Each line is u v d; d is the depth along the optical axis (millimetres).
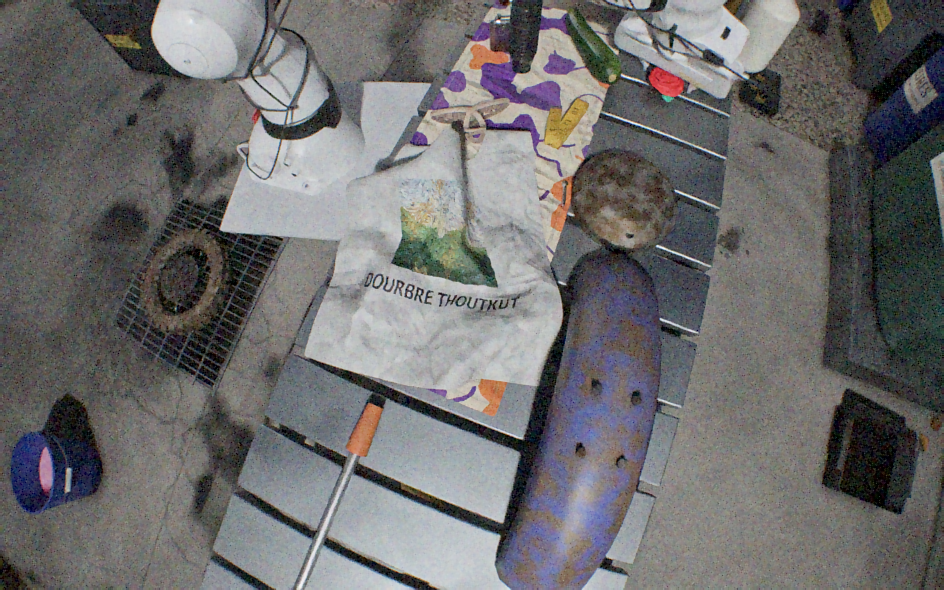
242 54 340
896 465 1058
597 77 578
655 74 579
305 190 628
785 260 1341
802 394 1190
